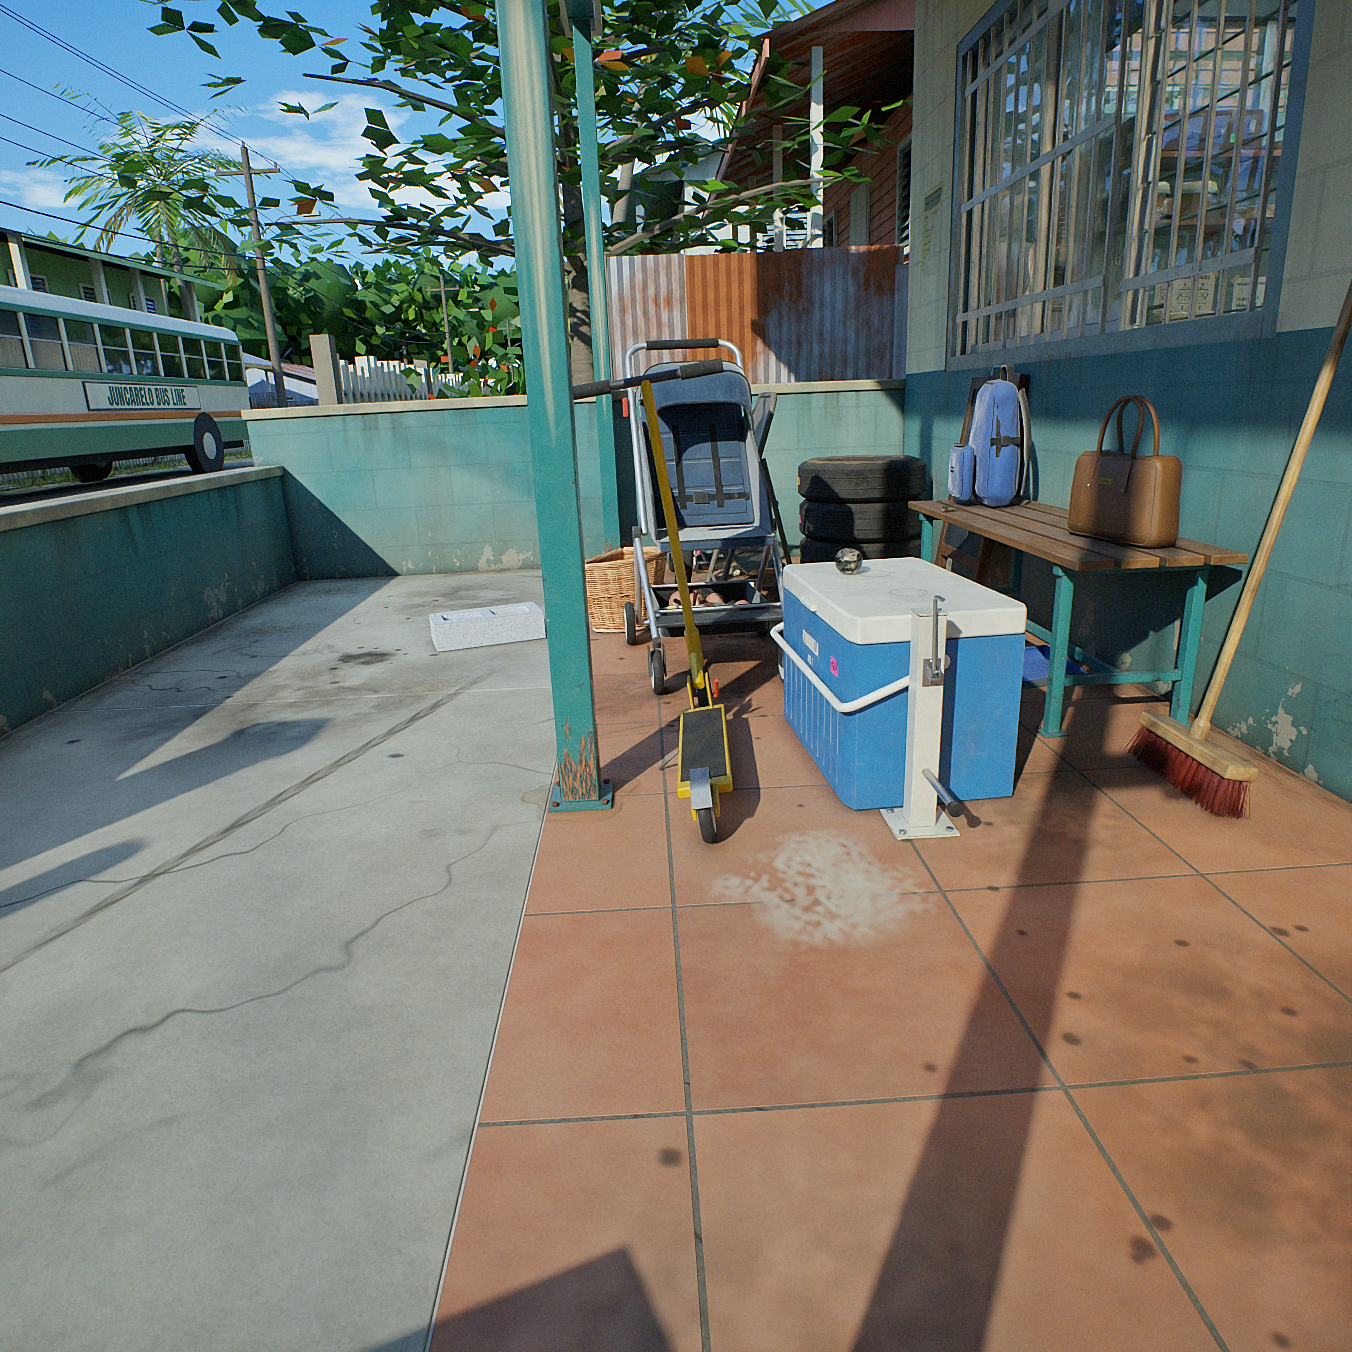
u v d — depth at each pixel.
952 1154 0.948
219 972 1.324
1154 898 1.407
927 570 2.048
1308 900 1.376
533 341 1.564
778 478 4.551
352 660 3.027
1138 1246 0.827
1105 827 1.644
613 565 3.111
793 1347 0.757
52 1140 1.011
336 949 1.372
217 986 1.290
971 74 3.436
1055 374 2.816
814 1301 0.797
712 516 2.721
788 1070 1.083
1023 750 2.016
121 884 1.593
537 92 1.444
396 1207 0.912
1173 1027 1.119
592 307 4.128
